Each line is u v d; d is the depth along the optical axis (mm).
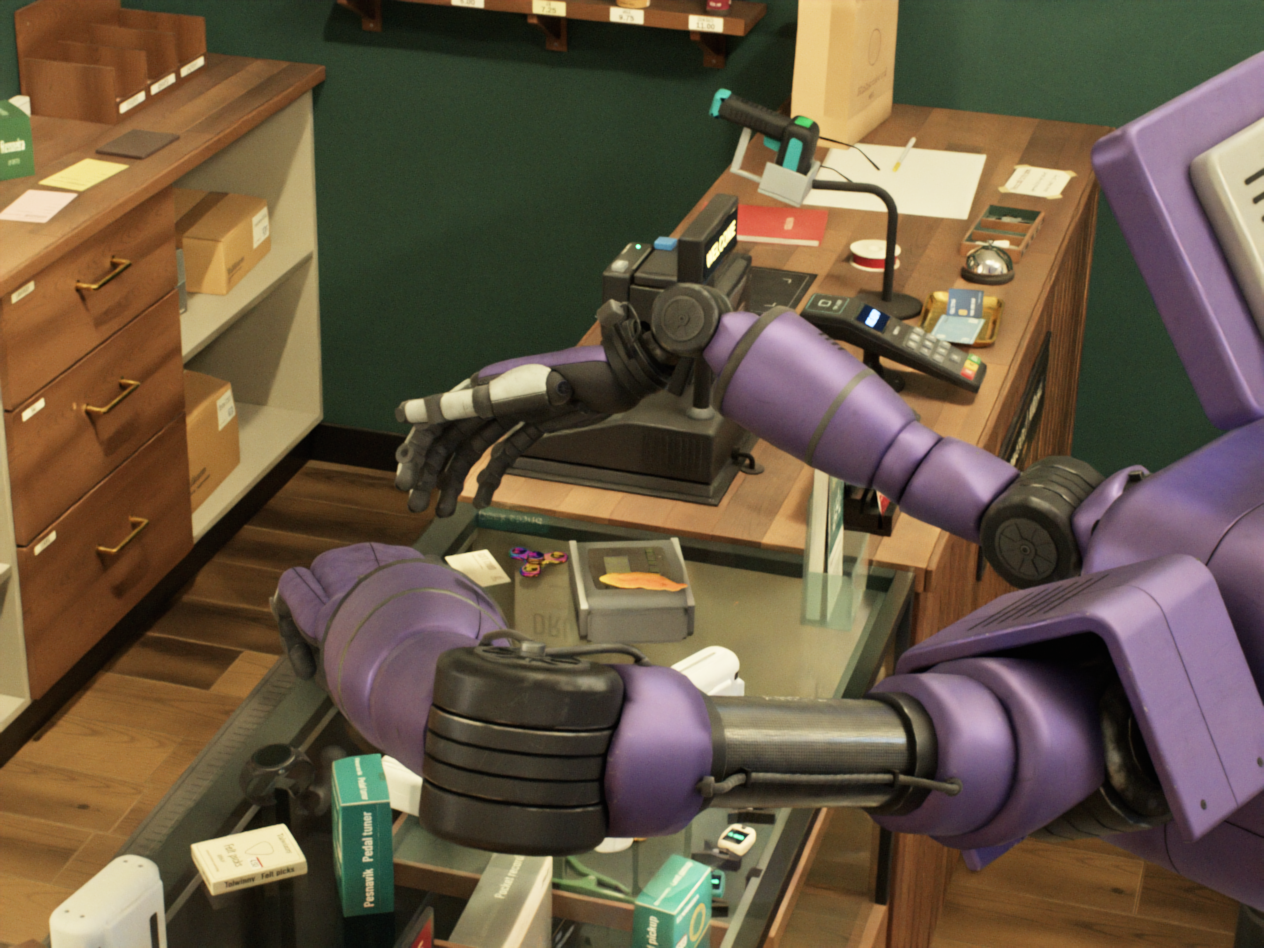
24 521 4139
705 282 2998
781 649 3097
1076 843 4154
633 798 1502
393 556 2175
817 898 3187
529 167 5025
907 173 4356
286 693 4527
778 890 2389
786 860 2435
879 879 3167
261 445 5237
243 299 4959
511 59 4940
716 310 2711
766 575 3060
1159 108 1885
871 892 3178
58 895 3953
